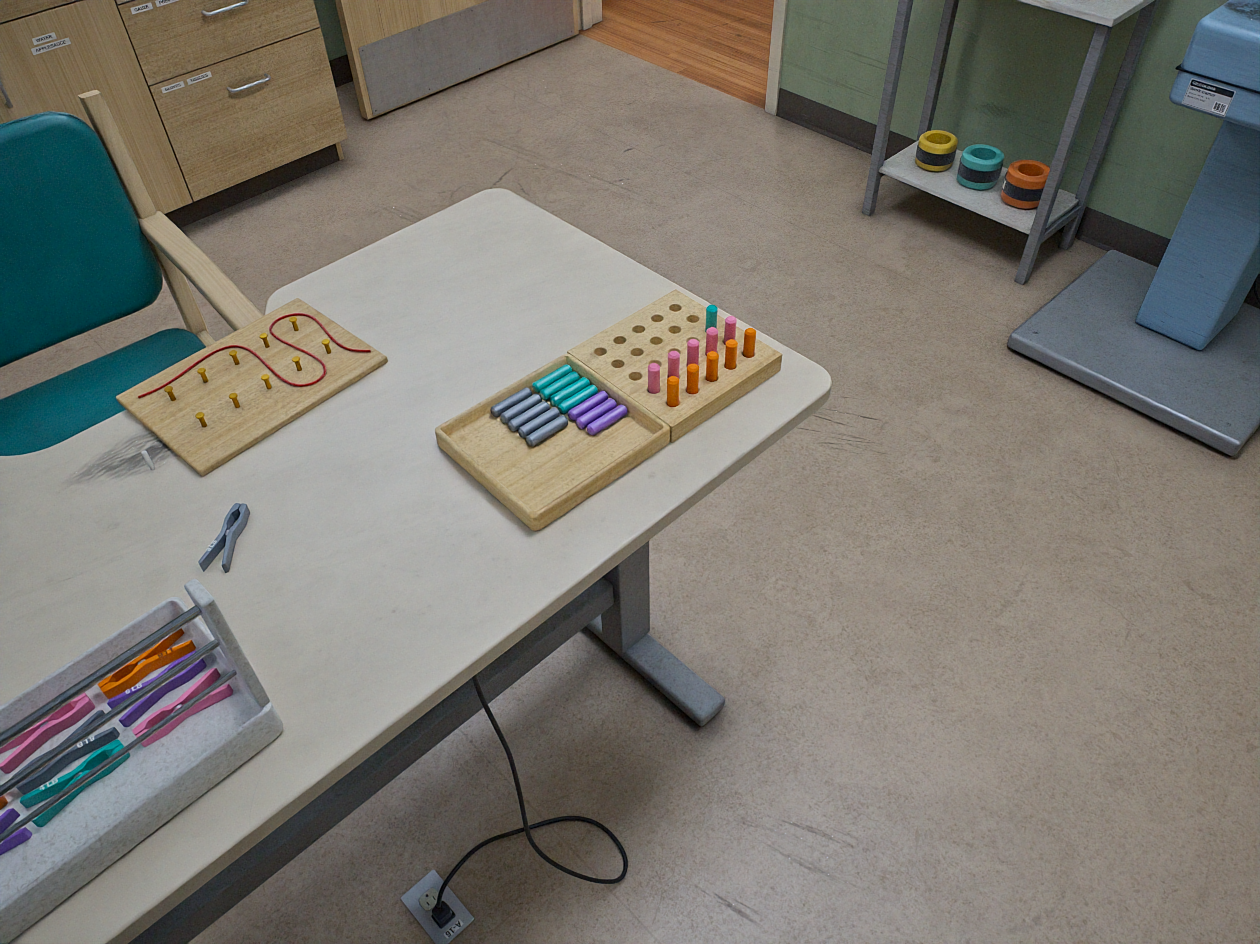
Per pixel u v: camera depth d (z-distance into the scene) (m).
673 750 1.810
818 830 1.696
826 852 1.669
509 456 1.224
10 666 1.036
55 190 1.764
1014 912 1.591
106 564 1.131
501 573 1.104
